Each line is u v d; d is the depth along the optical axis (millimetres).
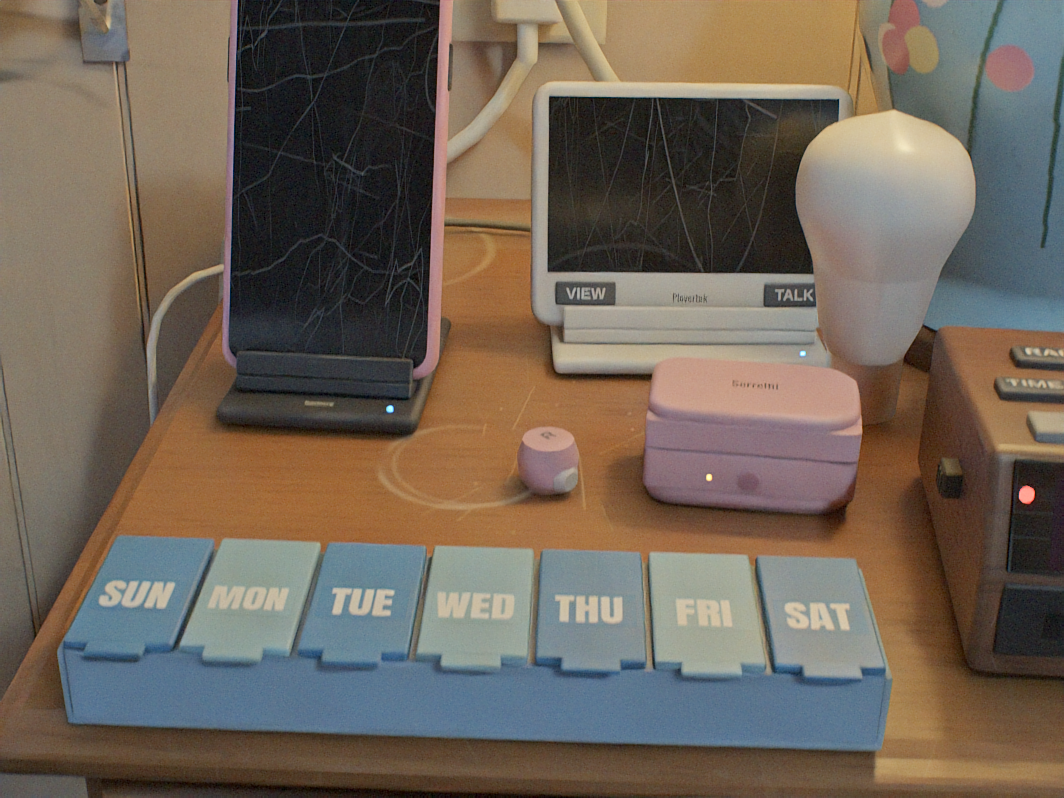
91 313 771
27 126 729
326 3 510
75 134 730
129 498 474
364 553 400
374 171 515
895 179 464
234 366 526
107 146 732
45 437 804
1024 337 457
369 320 520
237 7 513
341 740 376
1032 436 386
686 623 374
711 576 393
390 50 510
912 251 474
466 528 460
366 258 518
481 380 551
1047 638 385
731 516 469
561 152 553
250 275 521
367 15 510
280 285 521
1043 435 382
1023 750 373
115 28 703
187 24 705
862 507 474
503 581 389
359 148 514
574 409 531
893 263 477
